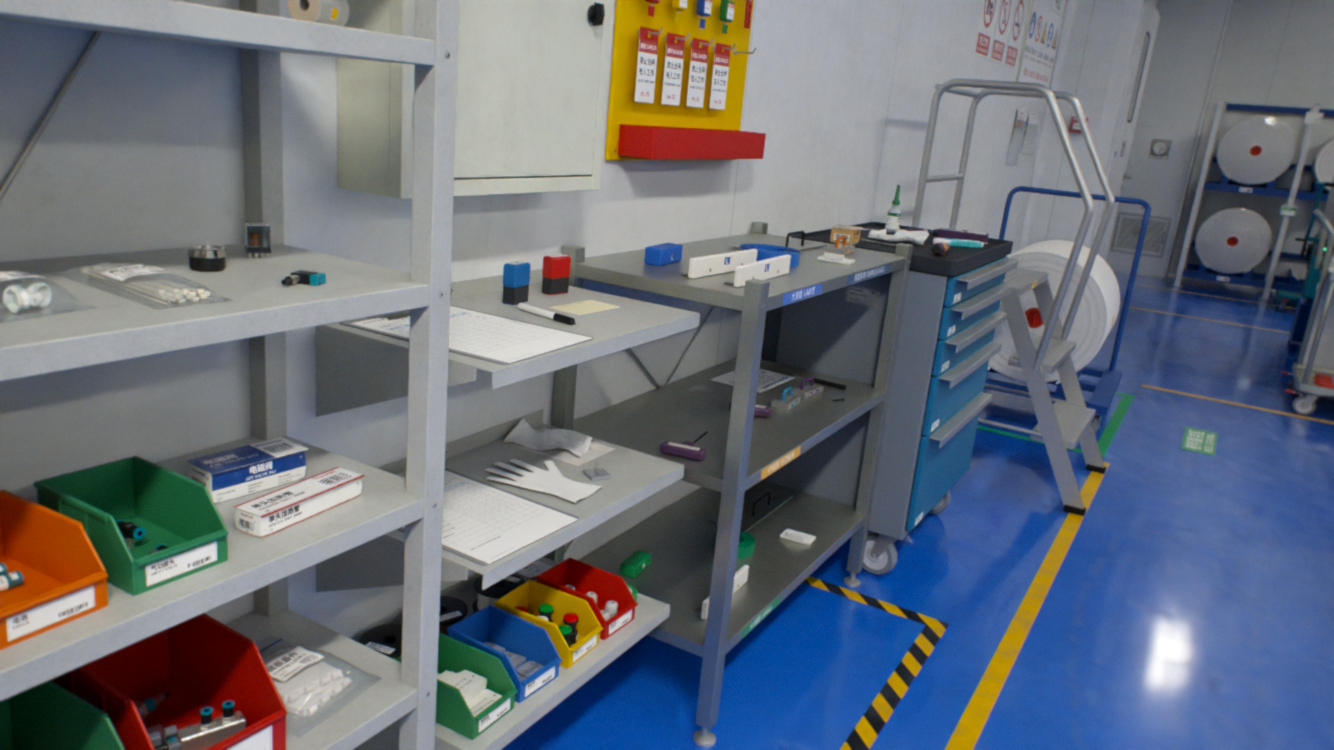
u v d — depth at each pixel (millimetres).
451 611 1757
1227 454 4297
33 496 1162
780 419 2273
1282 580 3074
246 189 1316
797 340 2764
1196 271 9895
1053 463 3453
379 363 1414
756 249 2176
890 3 3277
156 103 1193
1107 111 5784
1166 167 9633
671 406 2293
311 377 1485
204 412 1339
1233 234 9105
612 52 1972
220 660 1223
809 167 2980
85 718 1048
